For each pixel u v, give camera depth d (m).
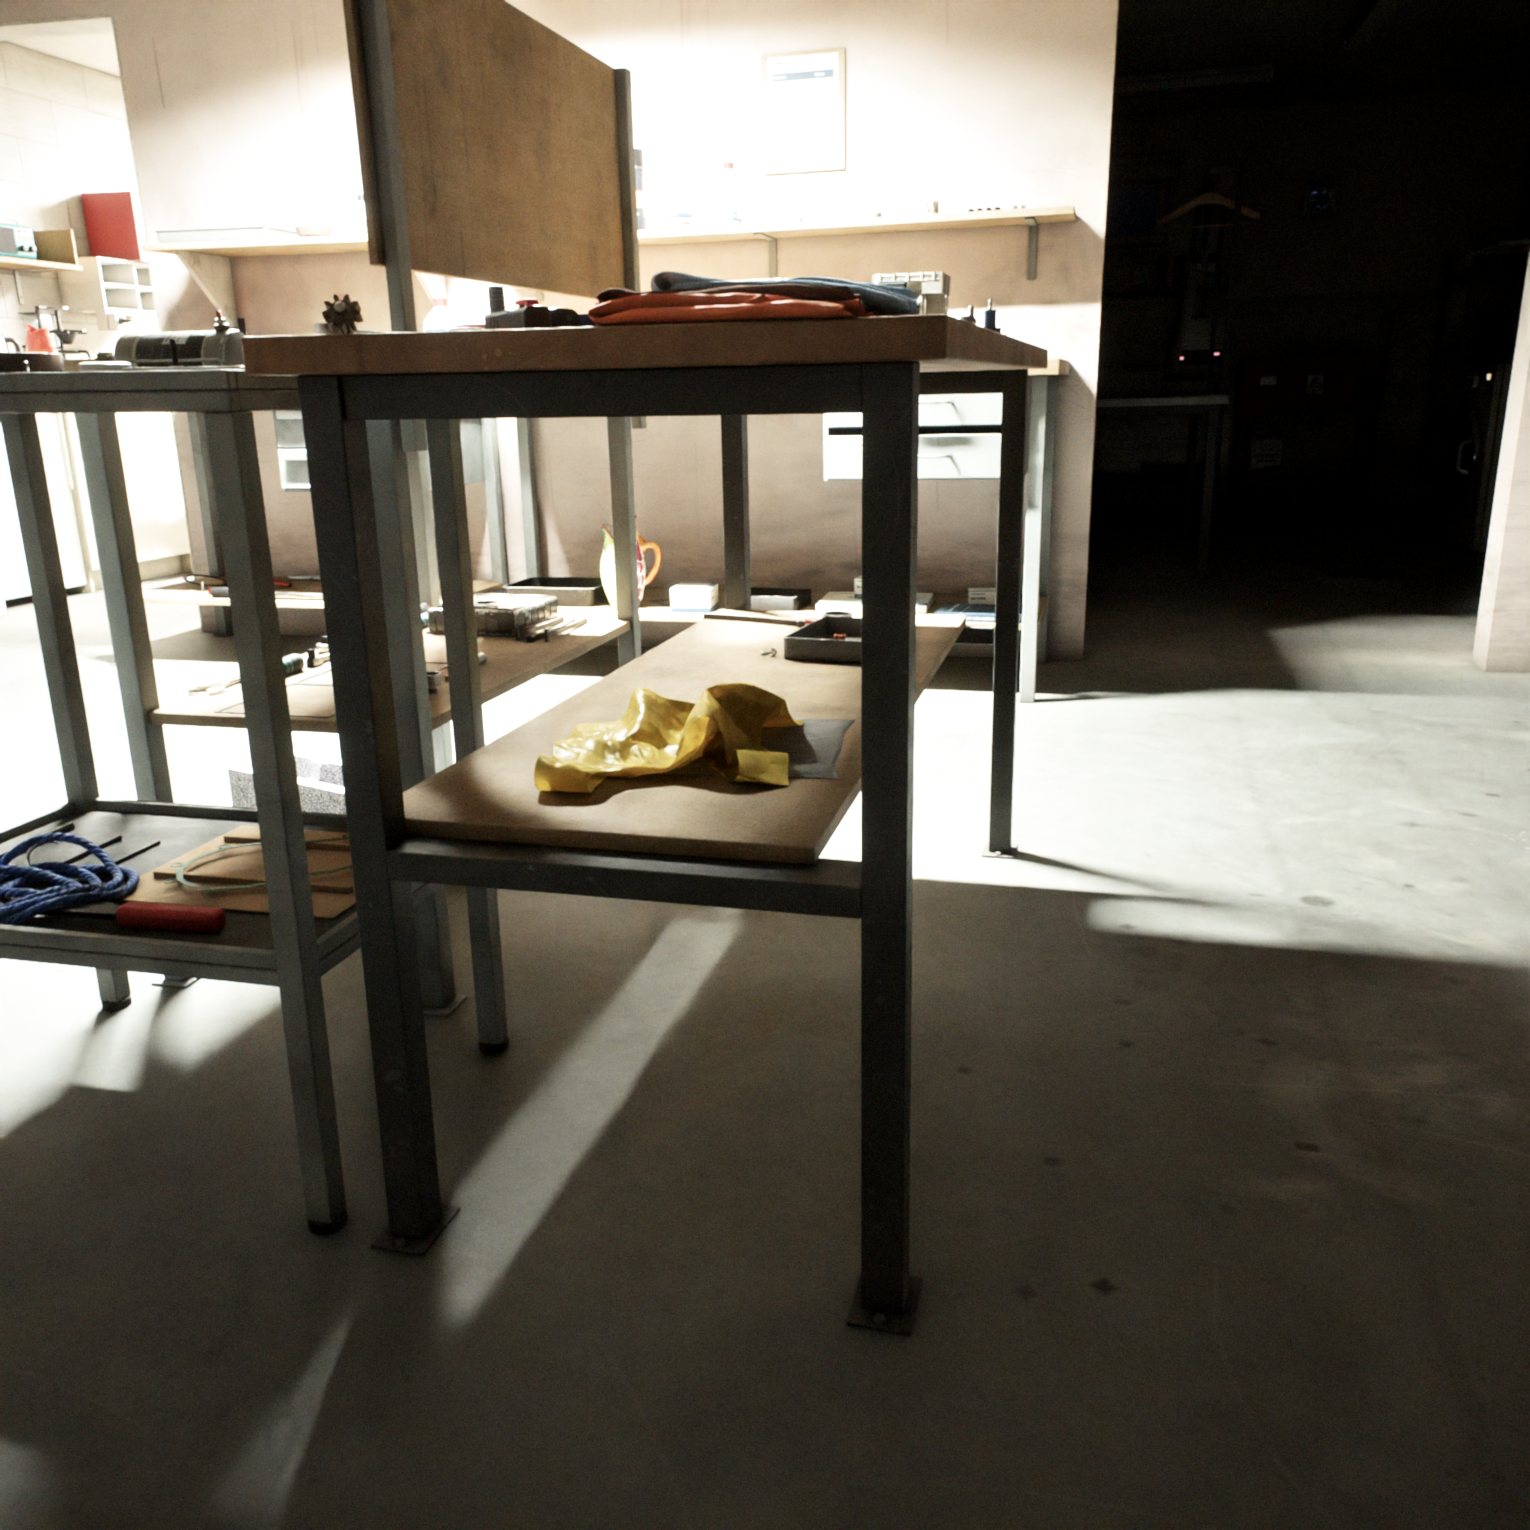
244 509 1.196
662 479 4.345
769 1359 1.204
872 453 1.044
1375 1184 1.447
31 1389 1.198
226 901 1.496
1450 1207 1.407
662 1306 1.275
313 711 1.875
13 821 2.790
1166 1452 1.096
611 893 1.209
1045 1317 1.251
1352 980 1.927
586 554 4.485
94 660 4.476
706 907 2.242
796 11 3.869
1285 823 2.600
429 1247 1.369
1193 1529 1.024
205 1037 1.832
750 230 3.859
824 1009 1.867
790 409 1.056
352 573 1.194
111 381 1.196
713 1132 1.567
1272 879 2.315
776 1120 1.589
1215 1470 1.078
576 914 2.225
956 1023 1.819
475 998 1.752
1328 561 6.157
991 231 3.886
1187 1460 1.088
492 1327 1.253
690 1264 1.334
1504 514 3.755
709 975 1.983
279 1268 1.347
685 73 3.994
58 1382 1.205
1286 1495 1.054
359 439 1.184
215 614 4.865
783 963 2.018
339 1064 1.748
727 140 4.012
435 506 1.579
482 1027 1.761
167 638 4.857
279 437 4.040
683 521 4.364
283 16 4.271
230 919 1.452
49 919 1.466
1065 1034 1.783
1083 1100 1.620
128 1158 1.548
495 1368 1.202
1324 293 8.255
